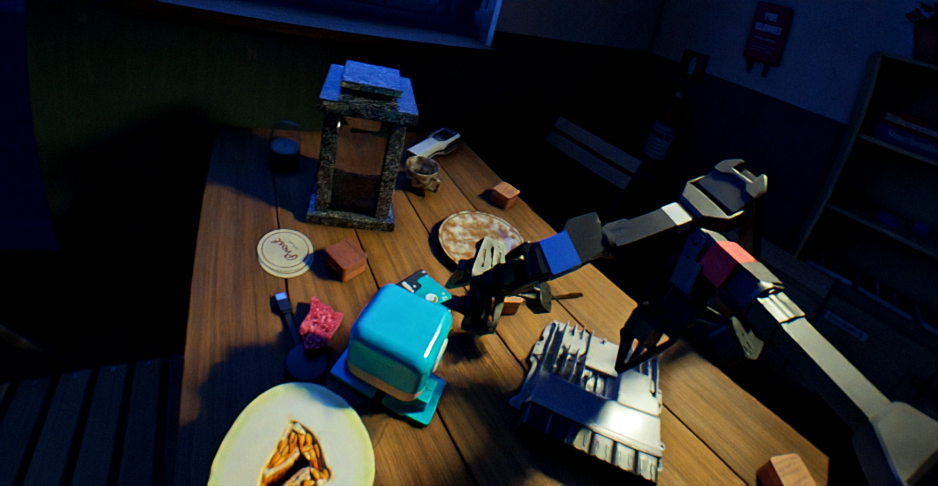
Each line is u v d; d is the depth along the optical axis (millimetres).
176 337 561
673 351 397
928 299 557
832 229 925
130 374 413
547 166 1614
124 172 611
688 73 1698
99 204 567
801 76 1219
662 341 421
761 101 1351
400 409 261
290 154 673
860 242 818
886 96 890
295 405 195
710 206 384
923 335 455
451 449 228
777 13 1335
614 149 1132
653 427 247
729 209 370
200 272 344
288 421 178
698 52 1679
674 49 1801
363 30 974
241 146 682
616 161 1100
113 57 579
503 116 1356
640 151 1832
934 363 388
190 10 661
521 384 332
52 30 478
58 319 416
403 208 687
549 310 397
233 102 782
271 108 848
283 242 474
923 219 662
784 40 1303
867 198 852
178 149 702
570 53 1503
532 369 354
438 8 1420
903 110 824
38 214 586
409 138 1015
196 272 340
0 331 174
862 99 877
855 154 941
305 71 889
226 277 359
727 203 380
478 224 688
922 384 379
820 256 864
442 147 938
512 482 199
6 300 368
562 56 1476
